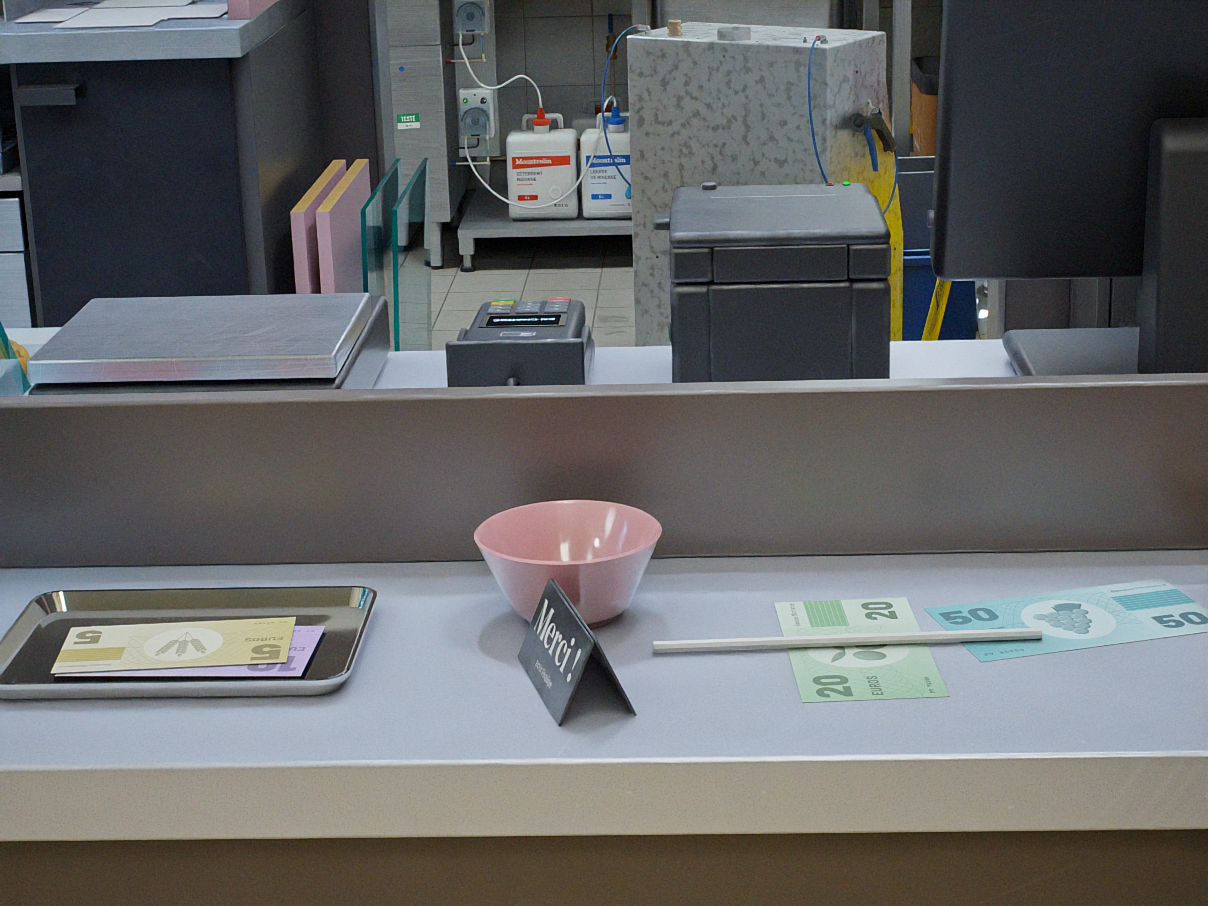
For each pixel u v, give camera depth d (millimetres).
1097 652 1151
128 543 1309
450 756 1057
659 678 1137
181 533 1306
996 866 1082
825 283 1486
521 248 6498
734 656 1160
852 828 1055
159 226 3082
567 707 1082
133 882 1102
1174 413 1262
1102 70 1482
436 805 1059
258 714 1110
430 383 1669
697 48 4367
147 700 1130
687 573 1277
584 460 1283
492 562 1184
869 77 4360
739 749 1055
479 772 1053
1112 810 1047
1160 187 1468
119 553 1311
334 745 1073
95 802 1065
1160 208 1470
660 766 1049
